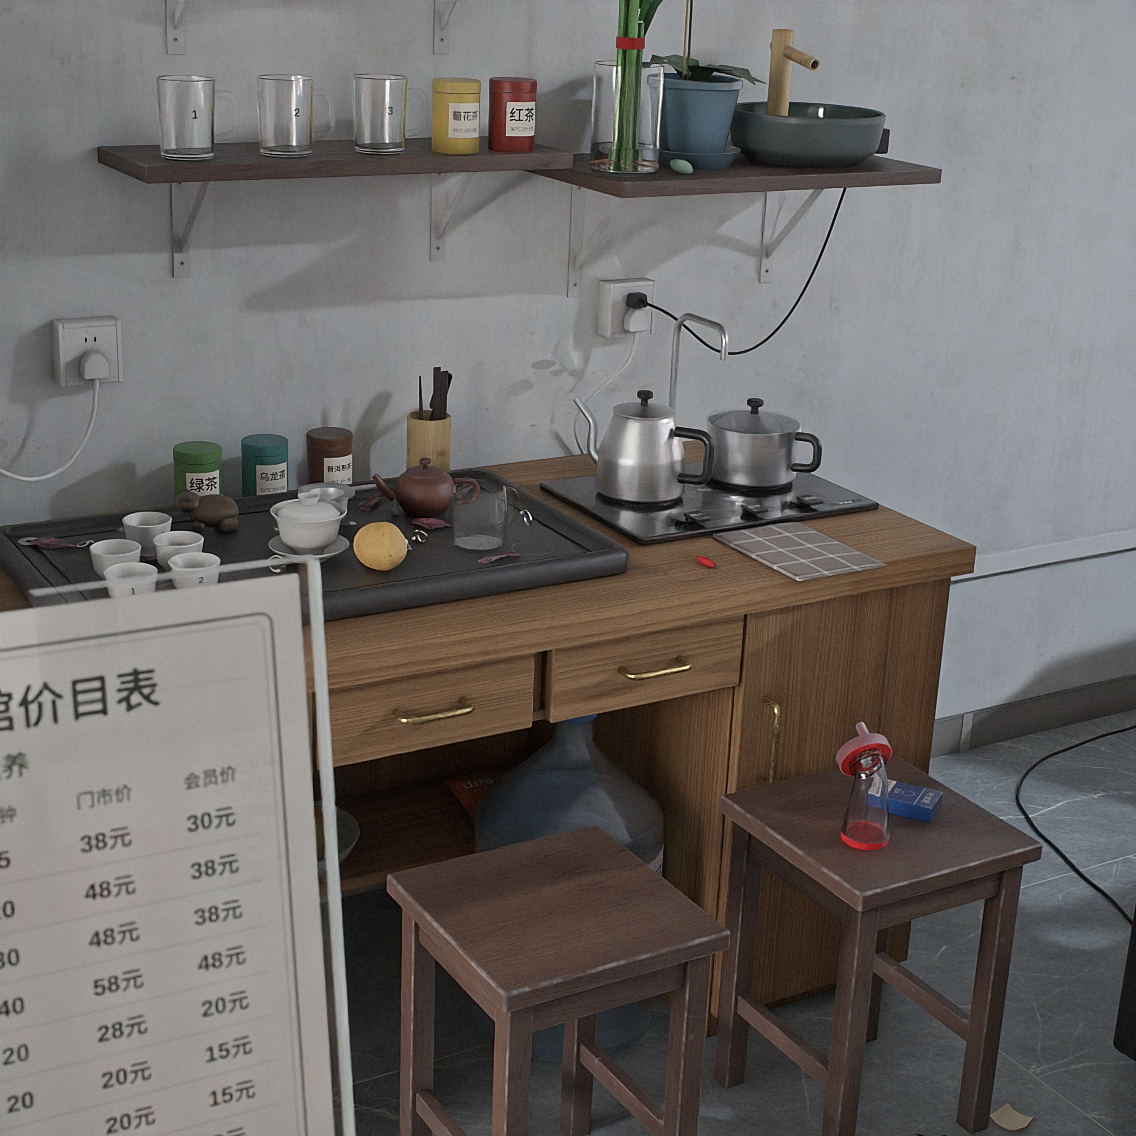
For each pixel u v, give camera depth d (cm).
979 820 247.2
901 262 327.9
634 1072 265.9
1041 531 366.8
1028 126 333.1
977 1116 254.8
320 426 280.5
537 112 282.8
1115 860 332.2
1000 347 346.1
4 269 249.7
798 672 258.7
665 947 213.9
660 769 275.2
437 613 232.5
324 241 271.7
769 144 281.2
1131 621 388.8
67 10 243.6
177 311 263.7
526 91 260.5
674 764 271.7
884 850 238.2
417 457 279.2
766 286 314.6
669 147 277.5
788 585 250.3
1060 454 362.9
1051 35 329.4
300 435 279.3
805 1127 255.5
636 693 245.1
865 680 265.7
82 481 264.3
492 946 212.5
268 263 268.4
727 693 257.3
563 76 283.2
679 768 270.6
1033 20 326.3
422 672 224.8
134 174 239.0
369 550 236.1
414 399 287.2
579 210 291.3
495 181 282.8
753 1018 255.7
